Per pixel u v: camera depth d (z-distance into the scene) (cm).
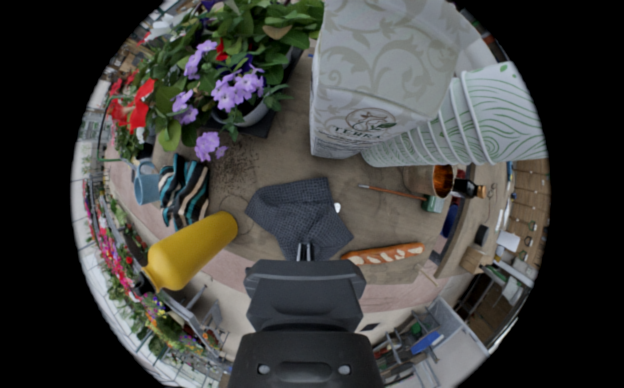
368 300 128.9
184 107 9.3
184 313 66.6
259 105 16.0
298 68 22.6
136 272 55.8
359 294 10.8
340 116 7.0
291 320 5.7
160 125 9.1
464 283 148.1
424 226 28.6
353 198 27.2
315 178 25.4
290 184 26.2
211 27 6.9
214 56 8.7
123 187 101.3
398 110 5.1
